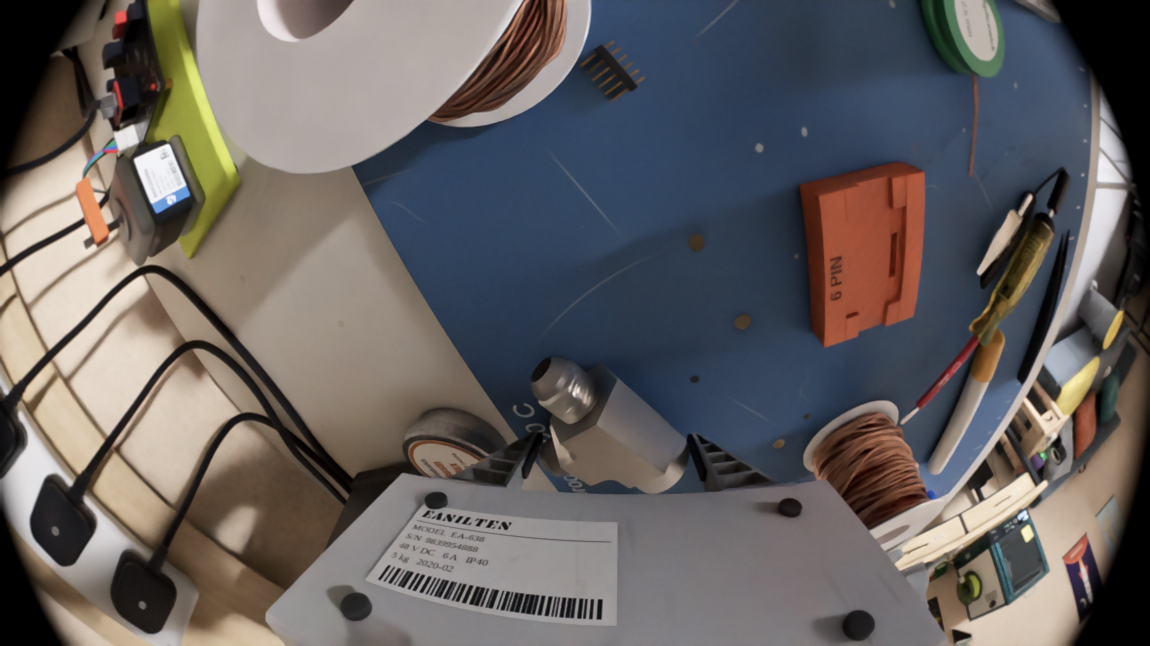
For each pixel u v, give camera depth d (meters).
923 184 0.061
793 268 0.101
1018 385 0.106
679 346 0.126
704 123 0.079
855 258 0.084
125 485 0.094
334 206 0.107
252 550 0.207
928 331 0.103
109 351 0.113
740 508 0.071
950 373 0.102
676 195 0.093
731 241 0.099
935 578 0.974
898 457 0.108
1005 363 0.100
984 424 0.133
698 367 0.131
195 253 0.120
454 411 0.165
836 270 0.085
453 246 0.112
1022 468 0.747
